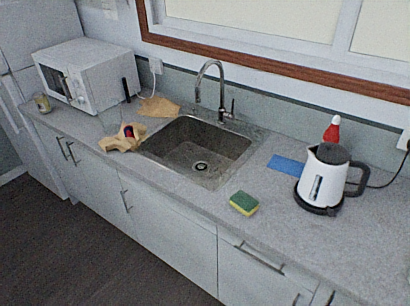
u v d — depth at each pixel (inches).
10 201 93.36
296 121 53.38
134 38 67.49
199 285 63.58
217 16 54.33
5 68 64.88
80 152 63.79
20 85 68.65
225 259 49.86
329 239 37.80
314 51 46.82
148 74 71.34
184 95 67.63
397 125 43.37
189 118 62.62
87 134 58.04
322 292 38.45
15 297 69.34
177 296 68.38
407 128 42.02
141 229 66.62
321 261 35.45
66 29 72.65
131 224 68.86
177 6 58.50
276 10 47.34
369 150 48.01
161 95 69.94
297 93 50.30
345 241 37.50
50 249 79.21
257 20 50.14
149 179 47.51
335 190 38.76
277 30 48.99
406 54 38.96
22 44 65.92
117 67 62.82
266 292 47.44
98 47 66.10
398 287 32.74
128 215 66.83
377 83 41.54
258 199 43.47
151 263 75.13
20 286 71.37
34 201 93.06
